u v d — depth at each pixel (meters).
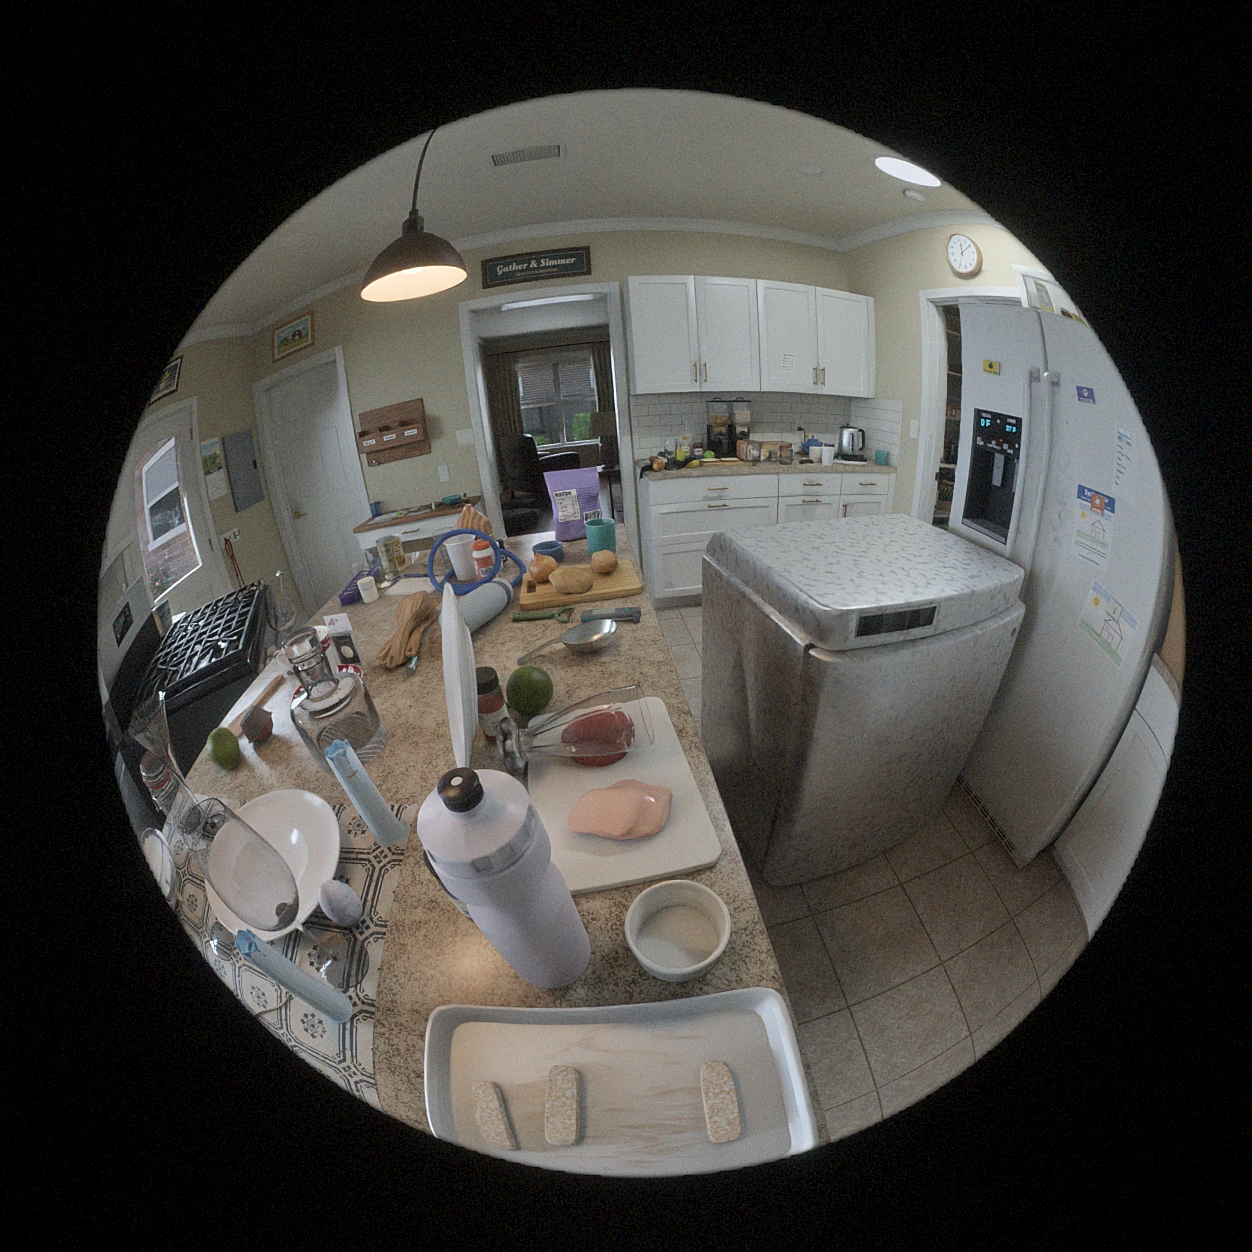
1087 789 0.862
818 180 1.321
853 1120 0.458
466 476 2.876
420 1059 0.227
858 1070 0.647
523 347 6.504
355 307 2.119
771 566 0.958
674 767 0.534
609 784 0.516
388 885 0.397
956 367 2.628
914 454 2.373
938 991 0.790
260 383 2.169
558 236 2.144
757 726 1.131
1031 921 0.847
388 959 0.319
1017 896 0.960
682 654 2.464
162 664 0.807
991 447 1.056
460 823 0.210
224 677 0.794
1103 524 0.683
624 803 0.457
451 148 0.822
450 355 2.452
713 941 0.342
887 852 1.272
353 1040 0.222
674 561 2.738
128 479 0.812
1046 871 0.986
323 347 2.205
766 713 1.064
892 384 2.392
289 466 2.665
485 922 0.243
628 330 2.439
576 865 0.419
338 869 0.406
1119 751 0.728
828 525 1.218
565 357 6.684
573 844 0.442
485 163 1.089
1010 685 1.132
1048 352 0.673
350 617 1.027
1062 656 0.902
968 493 1.217
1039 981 0.592
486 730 0.592
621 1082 0.229
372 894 0.384
